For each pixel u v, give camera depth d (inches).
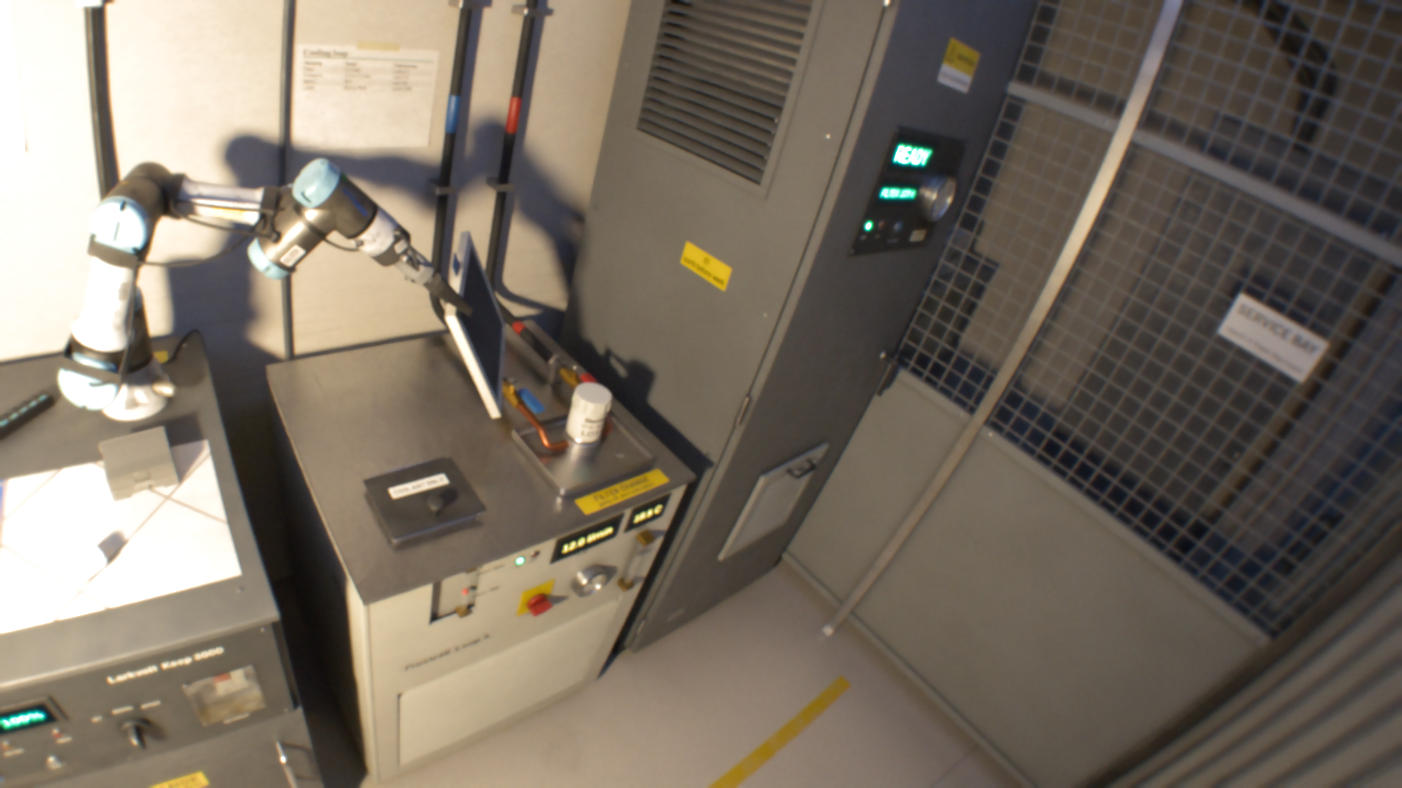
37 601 23.42
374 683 38.06
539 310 69.22
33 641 21.78
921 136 40.19
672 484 44.38
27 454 30.74
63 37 31.97
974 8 36.19
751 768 56.93
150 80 36.72
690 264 49.73
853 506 70.33
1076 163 85.40
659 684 65.41
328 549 37.96
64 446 32.09
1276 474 57.31
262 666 28.32
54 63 32.44
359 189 29.65
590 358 63.30
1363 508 32.59
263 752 32.94
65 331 41.59
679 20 45.93
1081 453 71.99
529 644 47.69
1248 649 33.35
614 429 48.74
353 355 51.51
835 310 46.12
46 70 32.35
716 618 74.70
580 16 52.40
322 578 43.30
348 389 47.50
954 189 46.24
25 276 37.84
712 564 61.90
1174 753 38.98
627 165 54.04
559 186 61.60
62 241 38.41
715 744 59.28
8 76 31.01
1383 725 18.24
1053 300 47.59
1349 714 21.56
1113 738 43.21
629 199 54.60
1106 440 68.74
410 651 38.12
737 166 44.21
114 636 23.36
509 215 60.19
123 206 25.51
